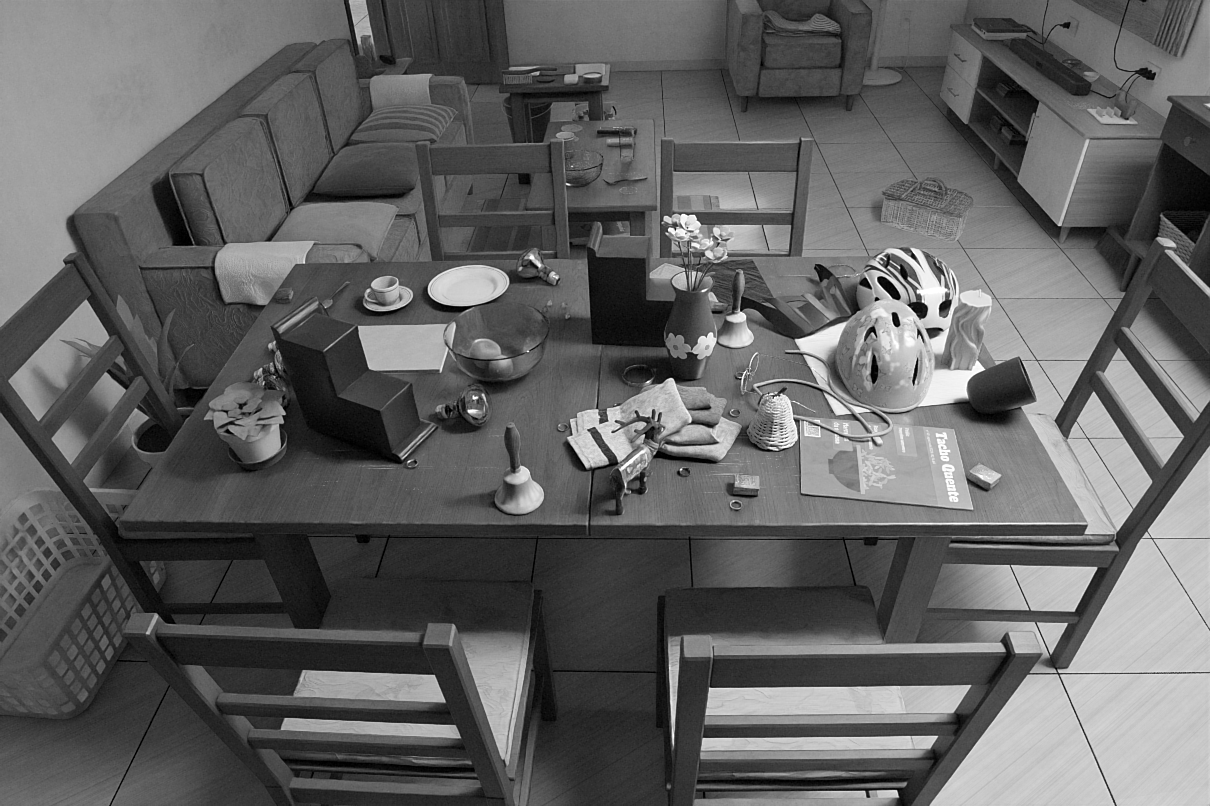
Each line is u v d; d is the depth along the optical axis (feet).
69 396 5.508
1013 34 14.151
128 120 8.776
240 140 8.723
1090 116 11.112
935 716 3.420
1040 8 14.562
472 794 4.275
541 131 15.040
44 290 5.393
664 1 18.170
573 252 10.967
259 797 5.680
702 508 4.338
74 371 7.947
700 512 4.315
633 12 18.341
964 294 5.016
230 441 4.523
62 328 7.775
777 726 3.427
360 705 3.559
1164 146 9.516
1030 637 2.954
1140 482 7.838
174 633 3.145
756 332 5.654
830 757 3.700
